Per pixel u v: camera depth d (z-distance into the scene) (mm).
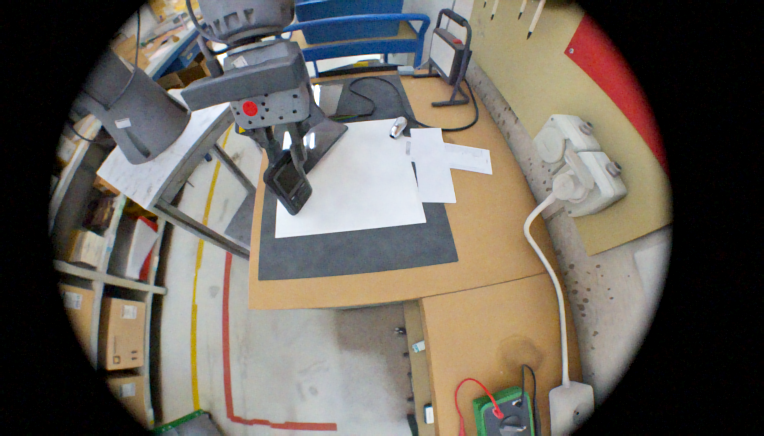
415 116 498
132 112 365
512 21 302
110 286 1063
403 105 504
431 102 520
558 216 334
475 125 480
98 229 873
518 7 272
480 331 303
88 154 990
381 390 949
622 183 188
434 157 441
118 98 316
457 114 498
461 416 244
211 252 1313
